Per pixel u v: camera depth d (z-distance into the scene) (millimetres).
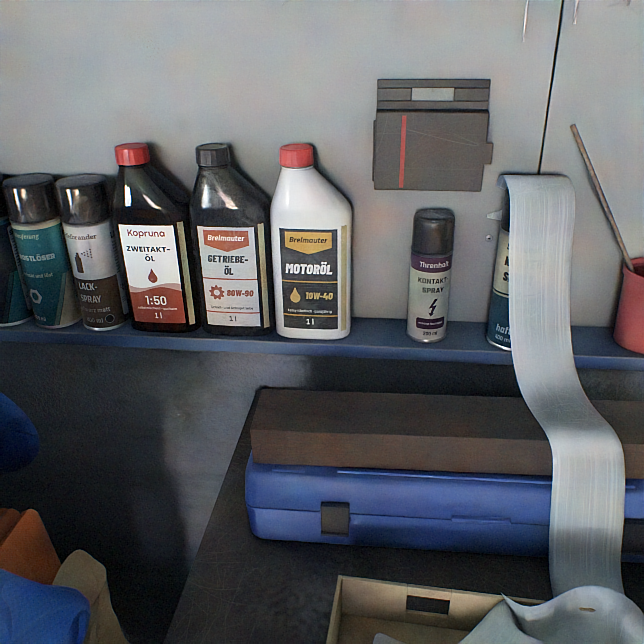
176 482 1106
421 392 957
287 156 721
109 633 620
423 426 644
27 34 747
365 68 721
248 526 720
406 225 803
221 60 735
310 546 693
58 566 688
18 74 771
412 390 958
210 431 1041
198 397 1011
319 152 772
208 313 818
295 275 775
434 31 694
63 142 805
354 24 700
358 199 794
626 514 625
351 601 600
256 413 669
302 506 663
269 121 762
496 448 629
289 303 795
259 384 985
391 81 718
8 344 1009
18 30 746
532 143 737
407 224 802
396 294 850
